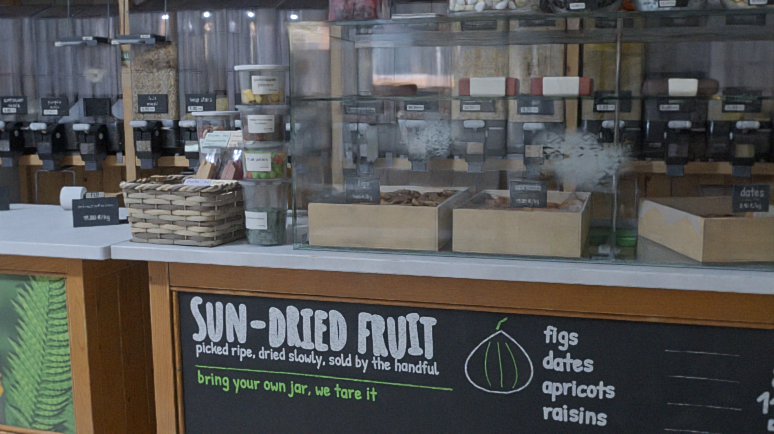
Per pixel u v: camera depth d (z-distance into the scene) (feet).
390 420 5.509
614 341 5.020
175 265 5.752
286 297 5.564
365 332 5.468
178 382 5.896
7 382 6.267
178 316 5.840
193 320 5.822
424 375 5.396
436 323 5.322
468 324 5.263
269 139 5.481
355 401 5.560
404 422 5.483
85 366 5.972
